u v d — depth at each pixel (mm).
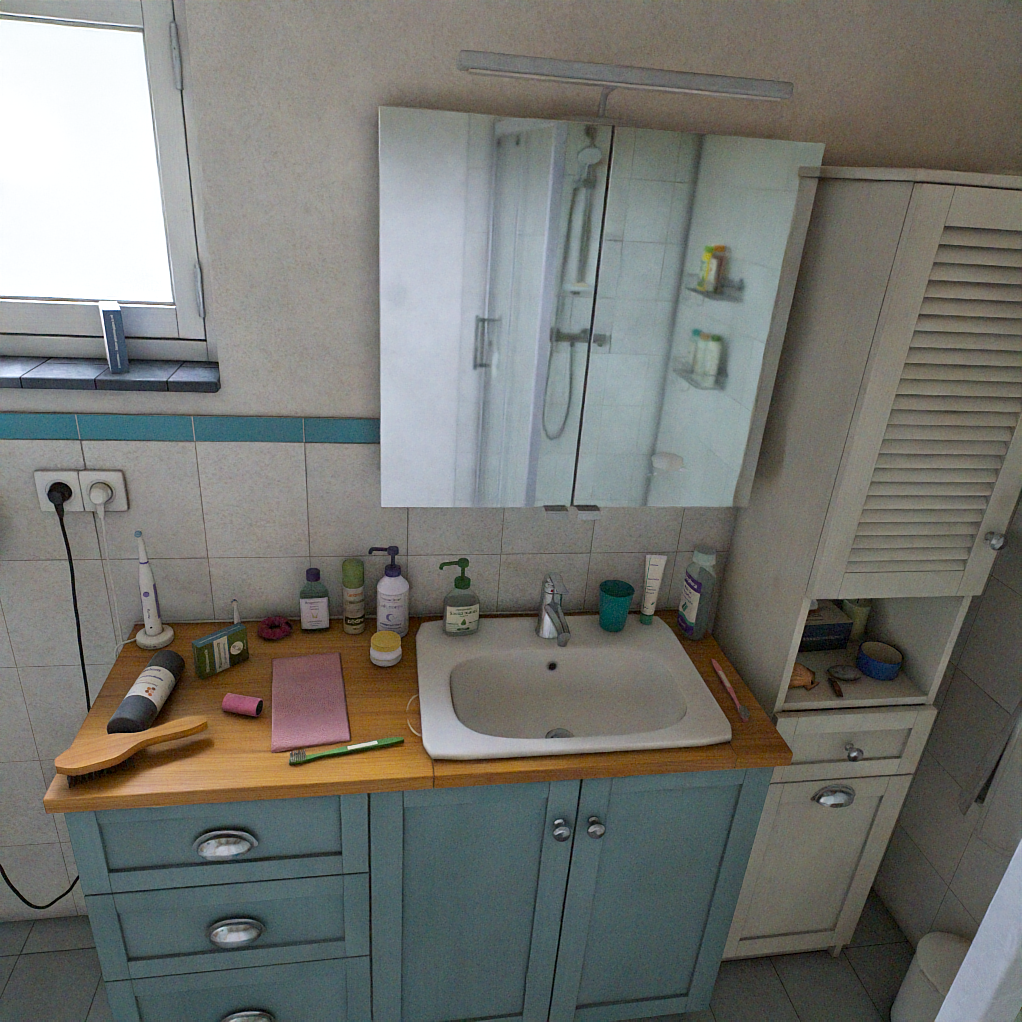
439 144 1144
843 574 1381
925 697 1574
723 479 1465
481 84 1259
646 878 1464
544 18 1233
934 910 1876
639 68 1081
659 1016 1748
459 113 1131
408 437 1331
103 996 1705
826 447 1339
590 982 1574
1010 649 1646
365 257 1344
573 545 1650
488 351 1289
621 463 1417
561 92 1282
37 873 1802
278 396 1424
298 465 1478
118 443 1407
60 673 1588
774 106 1344
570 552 1656
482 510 1580
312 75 1217
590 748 1297
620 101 1302
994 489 1353
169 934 1332
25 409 1364
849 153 1398
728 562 1719
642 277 1277
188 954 1354
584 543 1652
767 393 1403
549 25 1238
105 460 1416
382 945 1417
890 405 1248
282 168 1266
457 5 1207
